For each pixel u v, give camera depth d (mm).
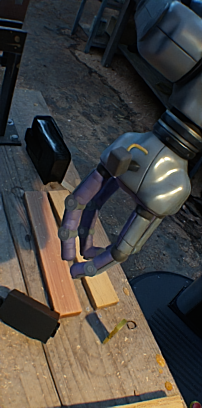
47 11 3763
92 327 549
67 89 2696
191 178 2461
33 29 3265
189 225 2108
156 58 338
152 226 421
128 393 496
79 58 3174
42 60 2877
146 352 553
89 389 480
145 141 380
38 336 476
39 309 481
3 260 571
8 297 479
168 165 373
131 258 1754
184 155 376
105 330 553
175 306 1294
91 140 2342
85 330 541
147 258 1794
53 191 701
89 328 546
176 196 373
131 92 3062
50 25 3489
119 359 528
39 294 554
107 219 1881
